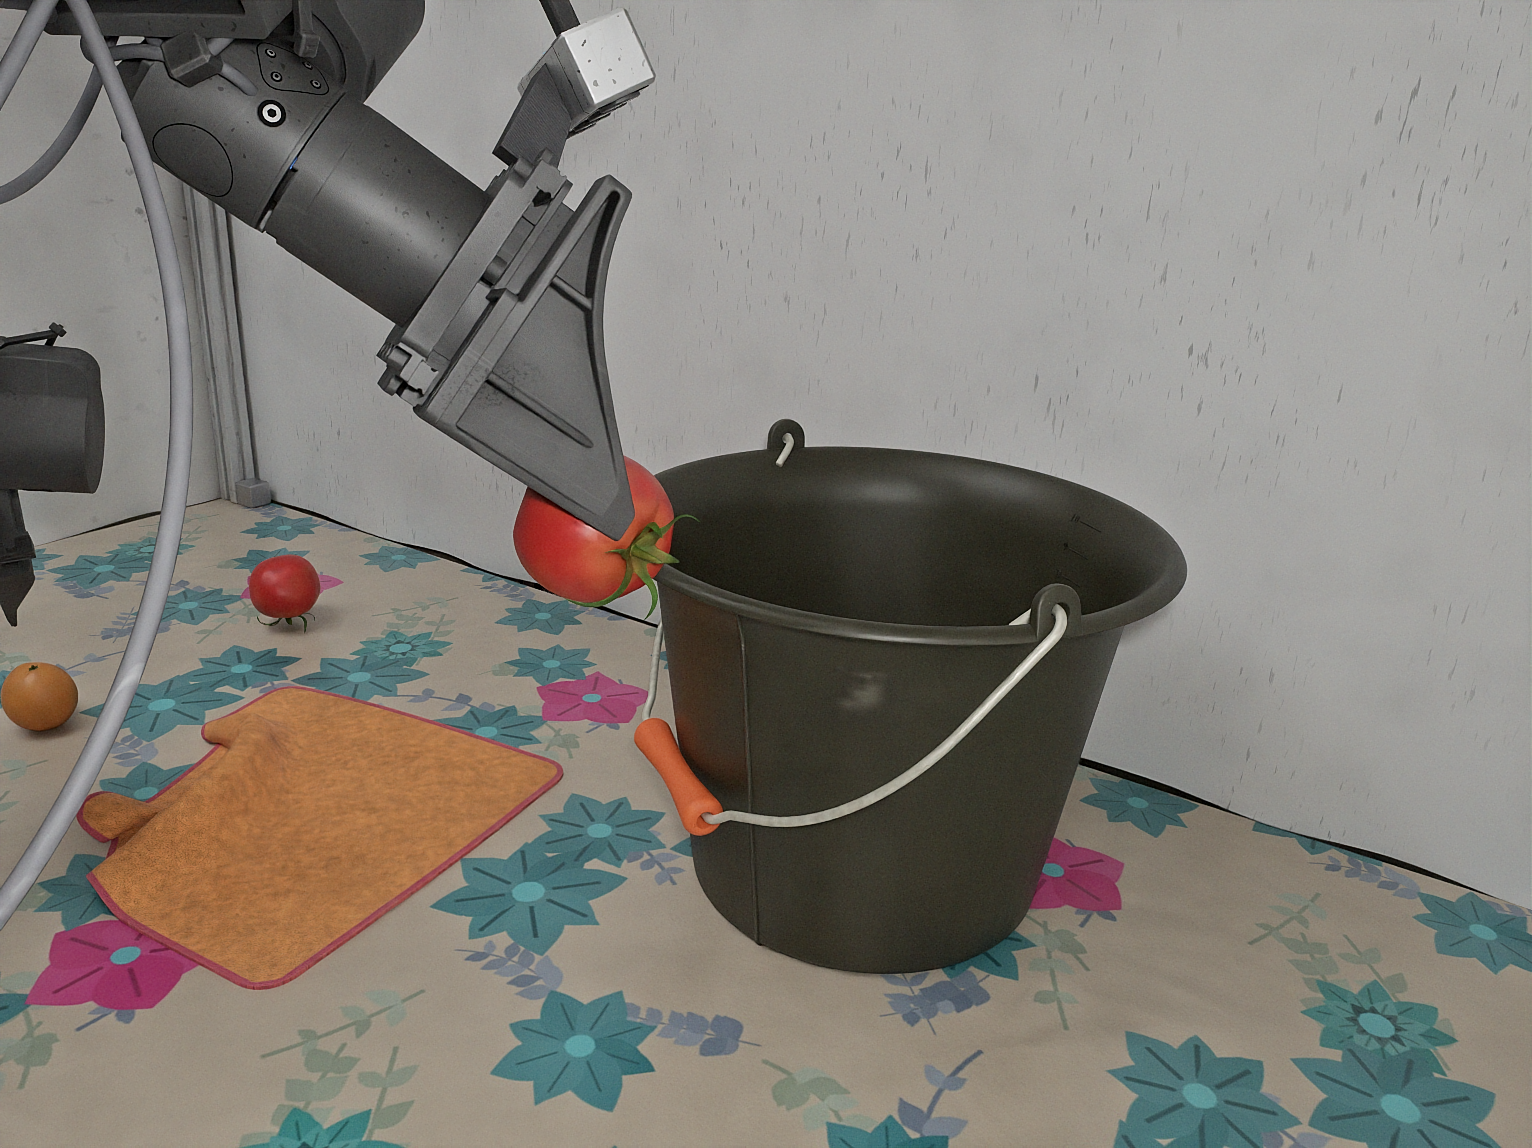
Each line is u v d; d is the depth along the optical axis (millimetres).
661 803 799
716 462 756
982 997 632
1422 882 750
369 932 657
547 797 799
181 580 1128
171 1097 539
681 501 718
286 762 806
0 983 602
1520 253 638
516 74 992
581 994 619
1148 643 830
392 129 381
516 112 403
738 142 891
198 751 831
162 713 880
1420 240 661
